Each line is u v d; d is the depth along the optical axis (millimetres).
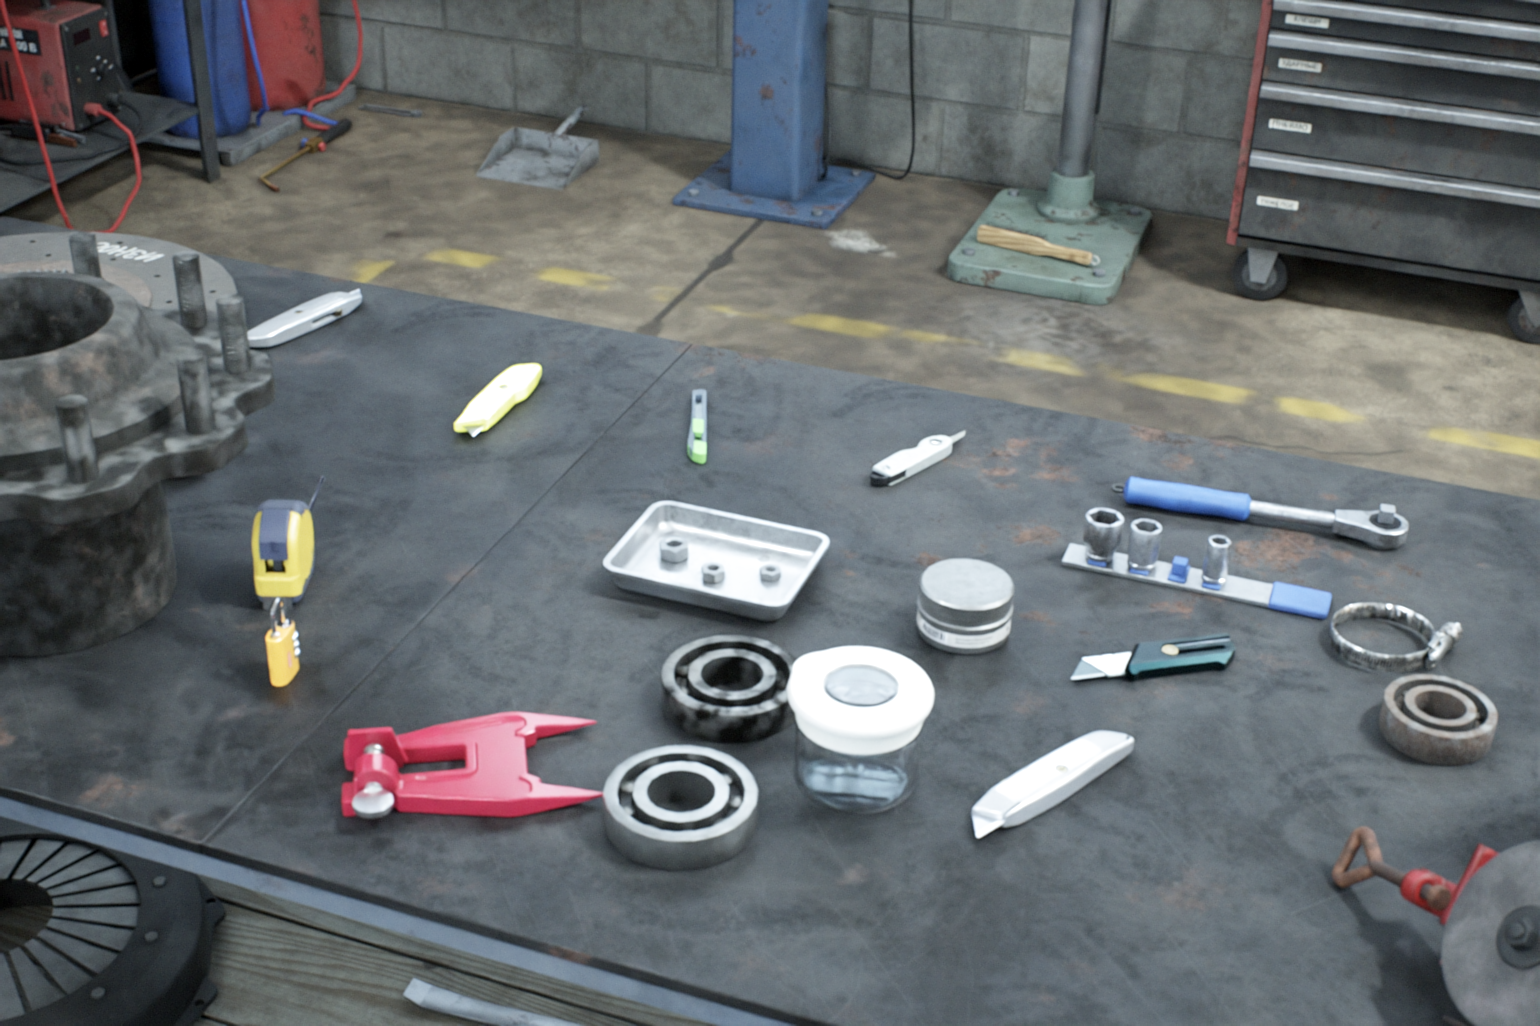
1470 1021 1192
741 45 4626
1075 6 4427
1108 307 4325
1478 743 1481
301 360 2039
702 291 4338
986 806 1406
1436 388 4017
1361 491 1859
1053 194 4631
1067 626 1641
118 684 1530
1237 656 1609
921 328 4201
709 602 1637
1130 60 4690
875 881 1353
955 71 4853
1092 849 1390
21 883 2197
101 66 4522
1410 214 4123
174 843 1378
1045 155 4874
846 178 4927
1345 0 3978
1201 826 1416
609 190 4863
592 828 1394
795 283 4392
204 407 1482
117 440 1466
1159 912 1334
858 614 1647
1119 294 4390
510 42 5253
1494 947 1201
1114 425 1963
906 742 1391
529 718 1482
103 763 1443
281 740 1473
